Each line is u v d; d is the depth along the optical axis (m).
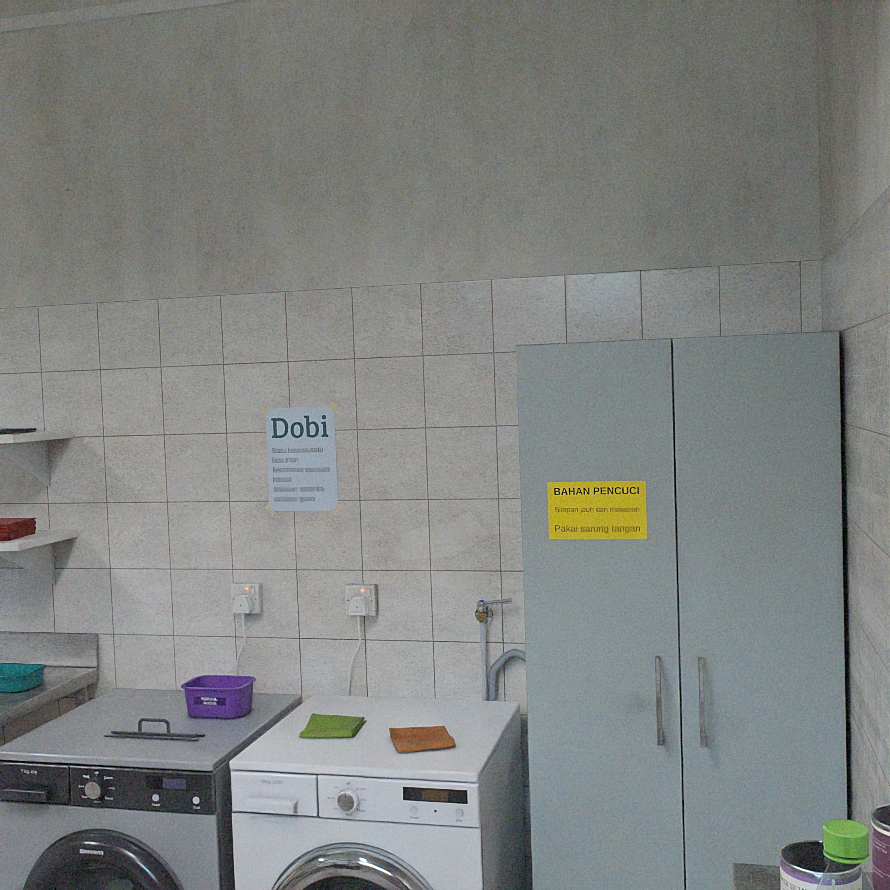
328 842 2.457
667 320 2.793
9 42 3.199
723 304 2.757
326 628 3.063
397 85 2.928
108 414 3.189
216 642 3.146
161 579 3.177
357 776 2.438
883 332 1.775
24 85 3.195
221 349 3.092
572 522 2.415
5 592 3.305
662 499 2.365
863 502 2.049
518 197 2.867
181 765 2.510
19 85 3.199
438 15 2.891
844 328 2.269
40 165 3.197
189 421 3.128
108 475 3.200
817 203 2.691
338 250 2.993
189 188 3.088
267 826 2.491
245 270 3.061
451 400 2.940
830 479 2.280
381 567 3.014
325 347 3.017
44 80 3.178
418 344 2.954
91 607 3.238
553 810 2.462
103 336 3.179
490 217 2.887
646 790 2.409
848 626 2.316
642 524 2.378
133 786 2.540
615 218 2.810
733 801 2.365
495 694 2.934
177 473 3.146
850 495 2.234
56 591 3.263
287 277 3.033
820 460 2.283
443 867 2.395
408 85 2.920
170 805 2.520
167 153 3.098
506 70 2.856
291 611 3.085
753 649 2.337
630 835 2.423
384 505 3.002
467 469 2.940
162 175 3.106
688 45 2.743
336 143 2.977
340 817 2.443
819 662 2.306
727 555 2.339
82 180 3.167
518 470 2.907
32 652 3.274
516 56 2.847
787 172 2.703
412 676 3.010
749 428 2.314
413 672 3.009
